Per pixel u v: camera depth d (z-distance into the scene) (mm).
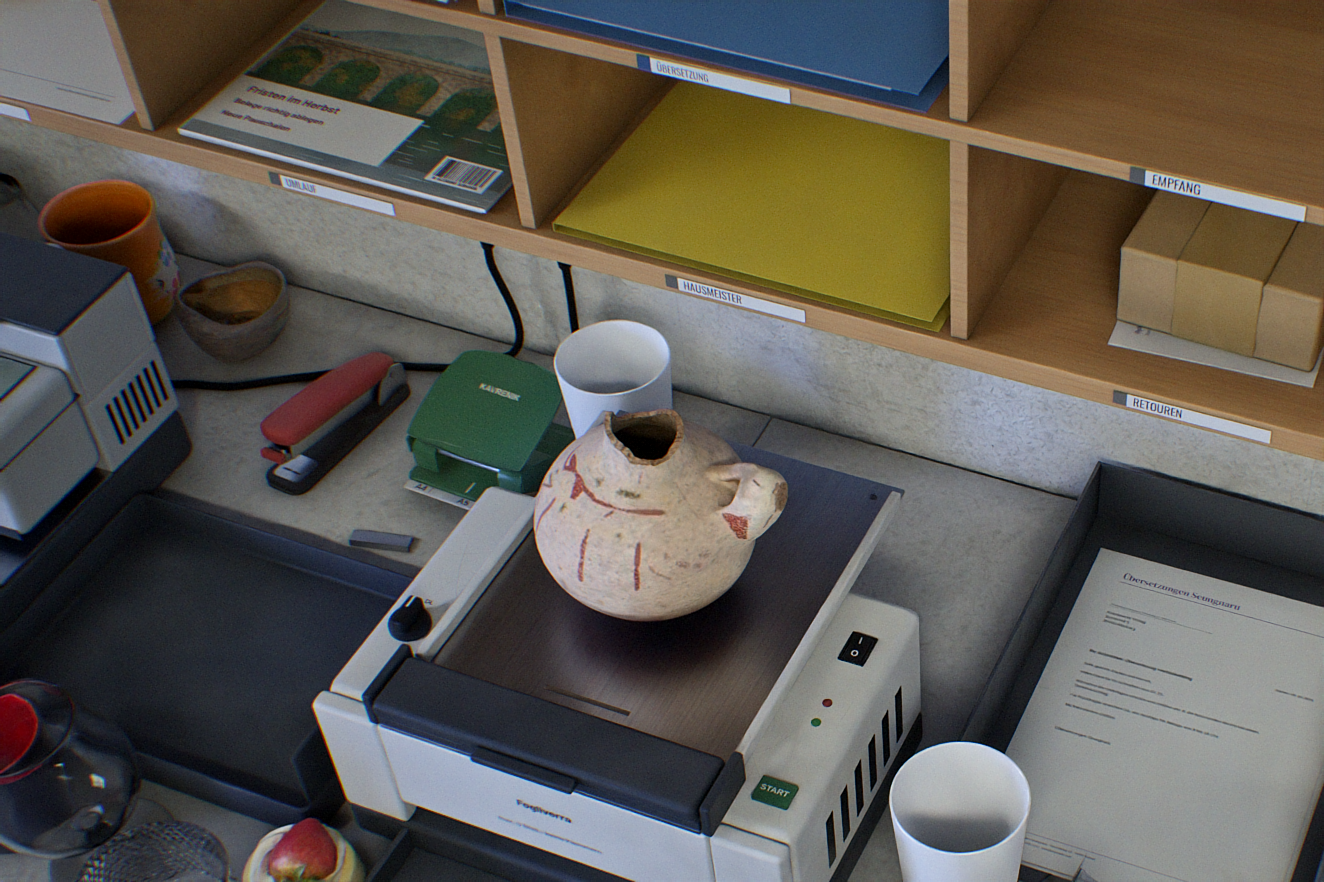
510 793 1268
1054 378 1070
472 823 1316
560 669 1300
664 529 1247
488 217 1159
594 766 1216
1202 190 951
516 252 1685
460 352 1744
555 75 1123
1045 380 1074
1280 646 1496
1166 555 1563
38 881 1371
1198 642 1499
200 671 1493
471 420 1593
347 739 1302
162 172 1790
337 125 1210
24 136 1830
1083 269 1122
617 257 1134
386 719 1257
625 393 1484
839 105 999
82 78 1259
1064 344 1079
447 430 1591
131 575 1560
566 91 1139
